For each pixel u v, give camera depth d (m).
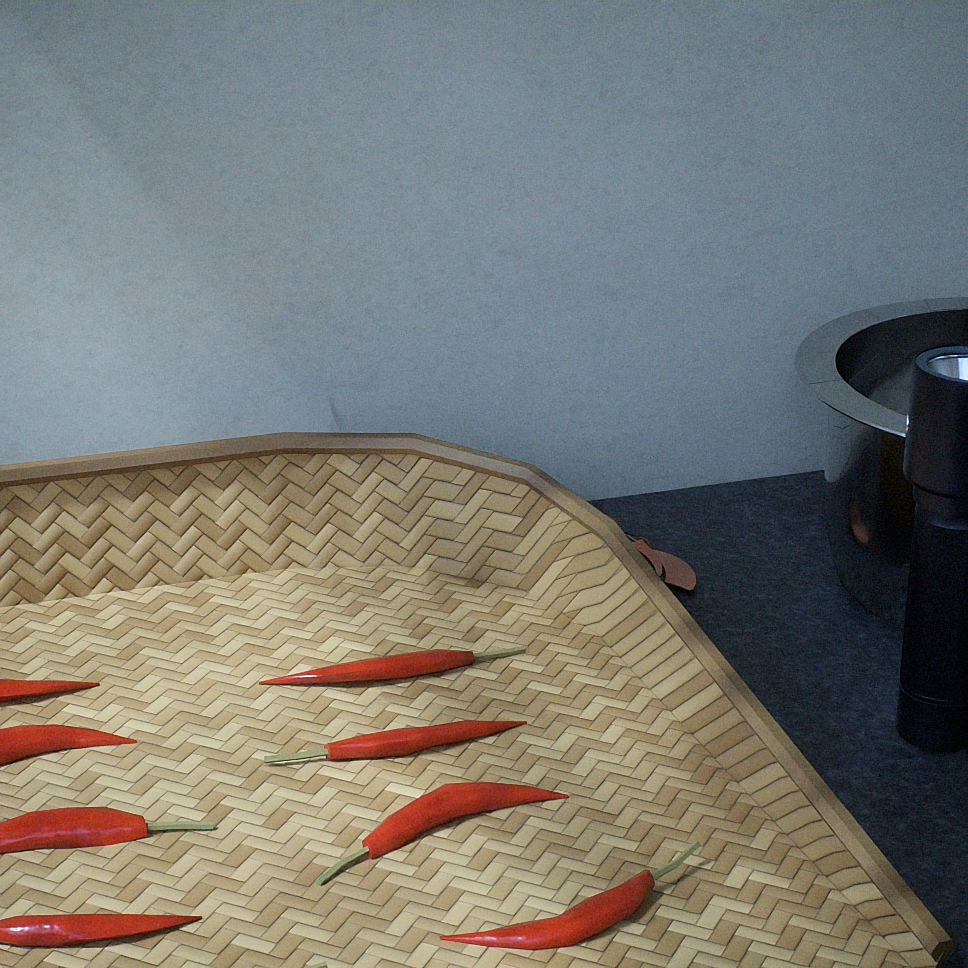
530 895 0.702
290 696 0.815
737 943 0.681
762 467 1.015
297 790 0.757
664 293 0.968
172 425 0.914
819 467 1.025
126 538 0.886
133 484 0.881
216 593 0.890
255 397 0.922
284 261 0.906
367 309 0.925
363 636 0.859
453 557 0.908
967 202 1.003
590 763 0.776
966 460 0.748
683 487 1.005
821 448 1.022
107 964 0.666
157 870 0.712
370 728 0.795
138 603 0.881
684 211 0.958
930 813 0.756
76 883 0.705
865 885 0.696
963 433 0.745
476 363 0.950
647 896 0.703
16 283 0.872
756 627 0.878
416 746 0.777
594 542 0.861
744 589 0.908
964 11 0.970
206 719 0.799
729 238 0.970
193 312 0.900
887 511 0.856
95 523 0.881
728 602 0.897
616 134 0.935
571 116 0.926
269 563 0.909
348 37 0.883
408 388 0.943
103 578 0.888
